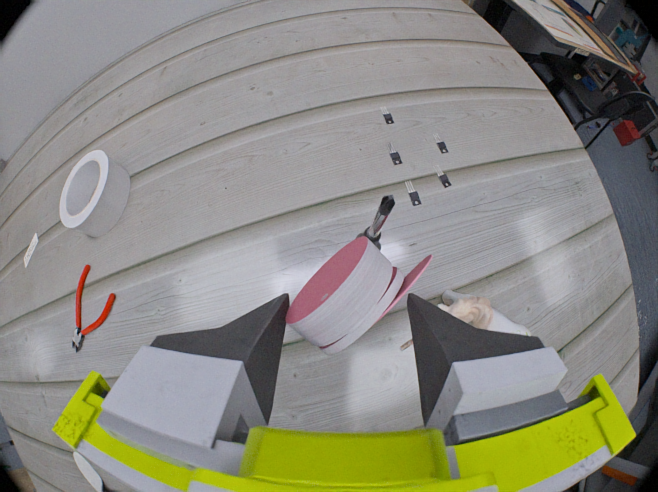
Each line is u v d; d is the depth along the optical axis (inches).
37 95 10.95
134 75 13.27
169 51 13.59
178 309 9.88
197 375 2.48
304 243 10.36
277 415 9.00
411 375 9.24
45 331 9.53
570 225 10.36
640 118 36.82
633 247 39.33
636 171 44.56
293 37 13.13
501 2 20.94
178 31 14.25
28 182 11.99
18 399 8.16
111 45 12.54
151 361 2.58
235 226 10.55
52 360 9.17
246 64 12.65
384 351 9.47
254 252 10.32
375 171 10.95
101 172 9.31
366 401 9.08
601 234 10.23
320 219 10.54
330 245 10.32
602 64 47.17
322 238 10.38
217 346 3.04
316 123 11.52
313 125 11.50
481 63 12.70
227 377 2.49
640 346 33.54
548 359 2.29
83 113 12.91
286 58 12.64
